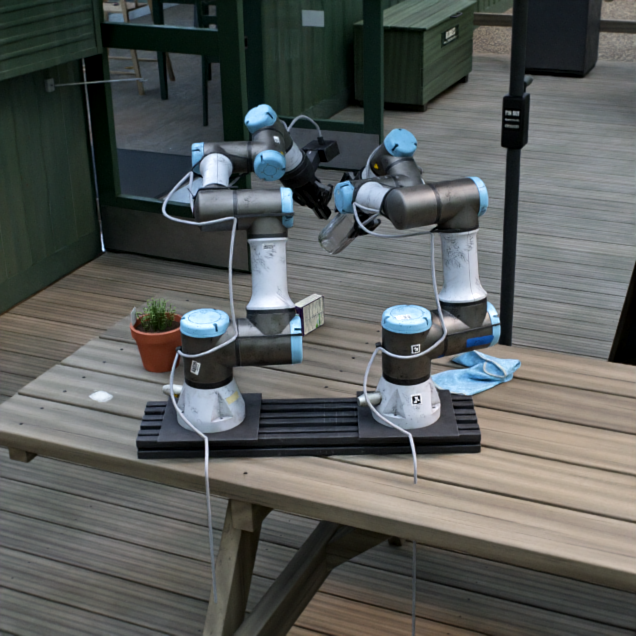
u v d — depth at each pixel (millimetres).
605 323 4440
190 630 2863
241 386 2428
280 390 2408
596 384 2400
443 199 2085
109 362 2546
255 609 2290
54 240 4929
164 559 3131
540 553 1884
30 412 2347
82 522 3299
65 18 4520
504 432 2231
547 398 2351
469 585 2999
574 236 5302
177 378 2468
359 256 5136
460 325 2145
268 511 2183
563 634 2817
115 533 3246
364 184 2242
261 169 2290
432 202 2077
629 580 1836
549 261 5030
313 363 2519
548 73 8321
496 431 2235
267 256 2123
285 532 3232
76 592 3010
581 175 6128
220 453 2166
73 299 4769
